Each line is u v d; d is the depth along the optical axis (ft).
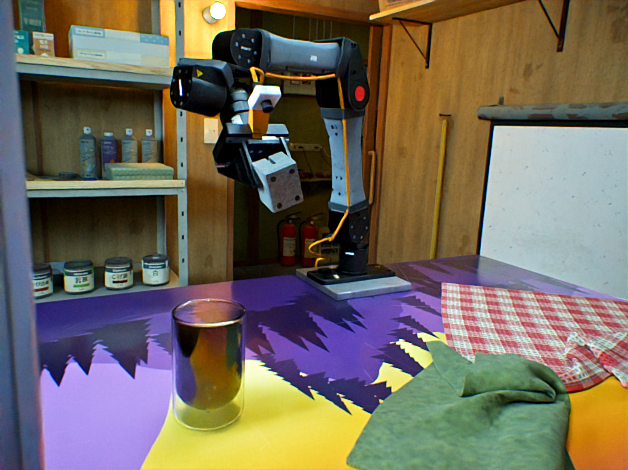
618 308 3.278
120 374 2.186
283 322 2.830
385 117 9.884
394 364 2.379
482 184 7.827
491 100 7.581
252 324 2.784
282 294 3.299
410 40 9.126
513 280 3.834
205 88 2.412
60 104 7.321
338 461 1.674
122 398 2.000
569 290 3.644
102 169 7.377
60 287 6.916
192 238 8.602
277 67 2.716
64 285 7.004
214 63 2.451
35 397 0.577
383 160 10.052
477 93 7.813
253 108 2.375
